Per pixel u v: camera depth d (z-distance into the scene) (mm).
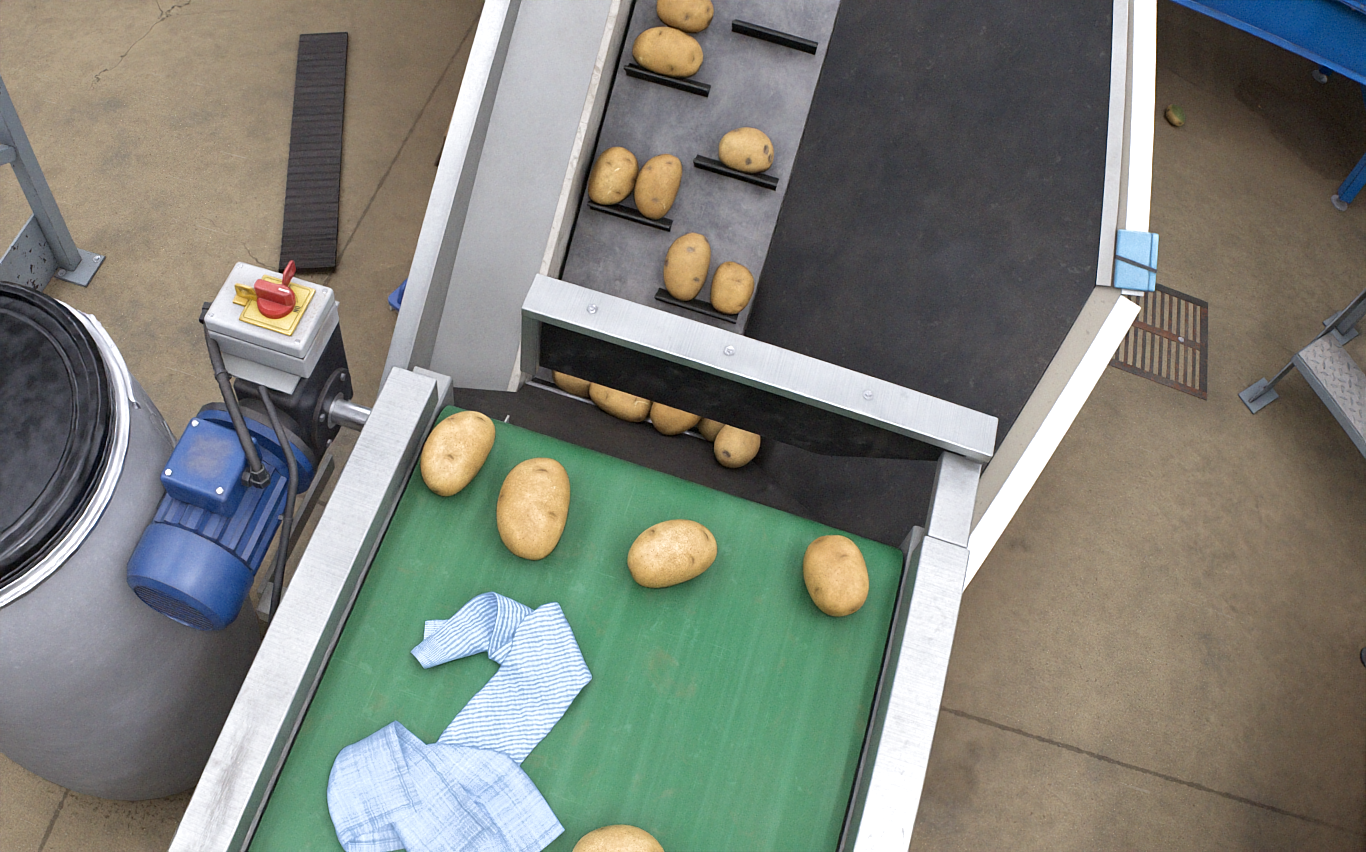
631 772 1204
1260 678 2126
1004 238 1621
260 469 1237
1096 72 1503
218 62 2838
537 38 1700
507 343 1883
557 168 1797
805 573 1278
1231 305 2575
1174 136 2841
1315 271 2646
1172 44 3030
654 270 1926
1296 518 2302
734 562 1320
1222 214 2716
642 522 1340
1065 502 2307
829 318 1790
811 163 1807
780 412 1392
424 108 2768
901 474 1642
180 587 1219
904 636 1229
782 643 1275
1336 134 2905
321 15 2926
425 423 1375
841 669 1262
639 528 1337
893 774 1156
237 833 1121
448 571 1306
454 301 1818
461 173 1668
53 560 1198
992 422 1316
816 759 1213
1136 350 2495
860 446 1393
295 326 1254
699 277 1863
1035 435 1528
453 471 1304
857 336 1752
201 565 1230
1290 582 2229
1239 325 2547
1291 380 2478
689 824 1179
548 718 1224
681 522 1279
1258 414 2428
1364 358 2521
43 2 2961
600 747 1216
